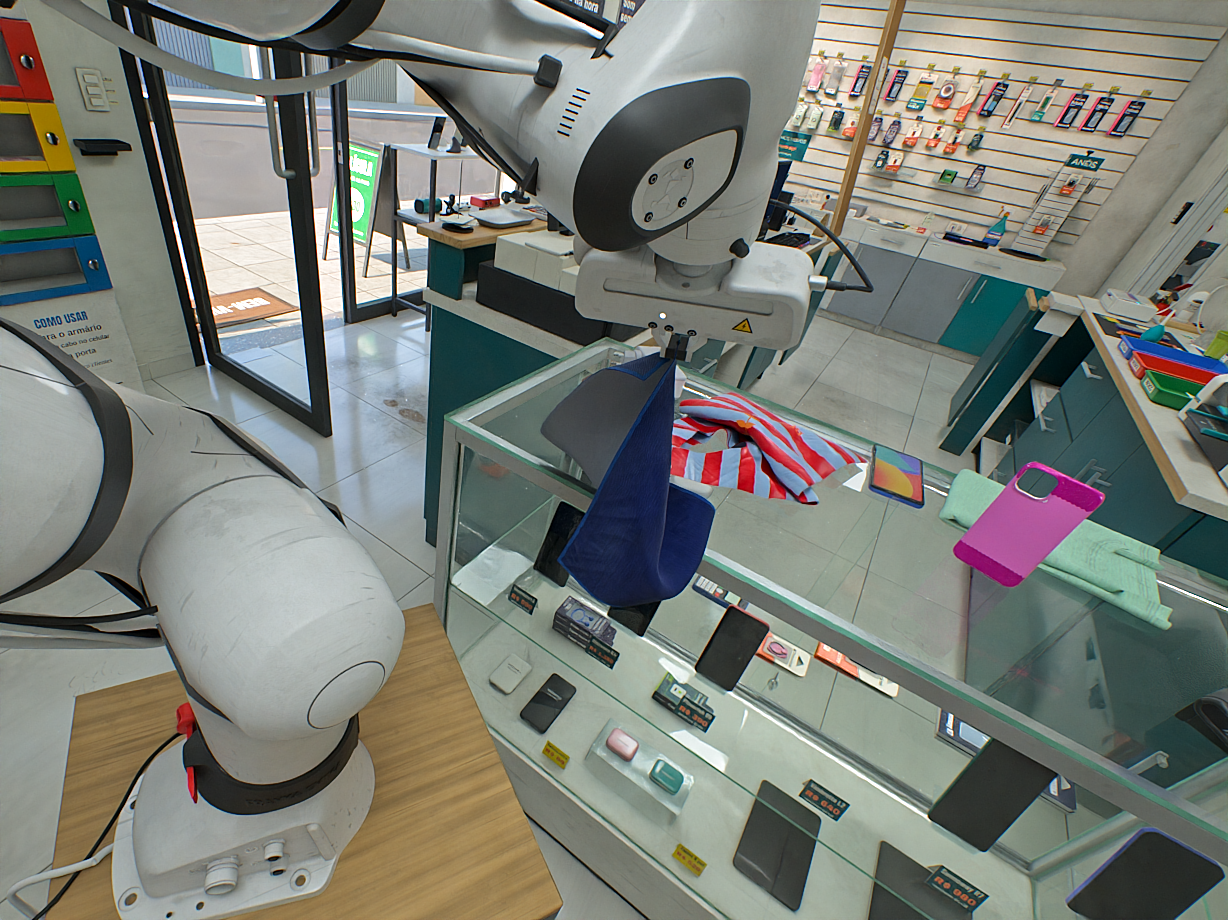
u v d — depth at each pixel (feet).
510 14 1.031
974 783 2.493
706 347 6.514
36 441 0.651
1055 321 8.033
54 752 4.104
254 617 0.831
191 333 8.507
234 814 1.414
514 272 4.271
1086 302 8.159
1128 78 11.601
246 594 0.848
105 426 0.724
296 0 0.574
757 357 9.672
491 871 1.680
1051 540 2.053
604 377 1.985
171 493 0.976
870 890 3.365
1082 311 7.780
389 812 1.770
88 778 1.730
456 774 1.893
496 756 1.961
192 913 1.483
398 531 6.470
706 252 1.298
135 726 1.873
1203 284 8.501
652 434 1.889
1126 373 5.572
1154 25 11.135
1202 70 11.064
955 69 12.620
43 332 6.337
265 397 8.252
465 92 1.095
